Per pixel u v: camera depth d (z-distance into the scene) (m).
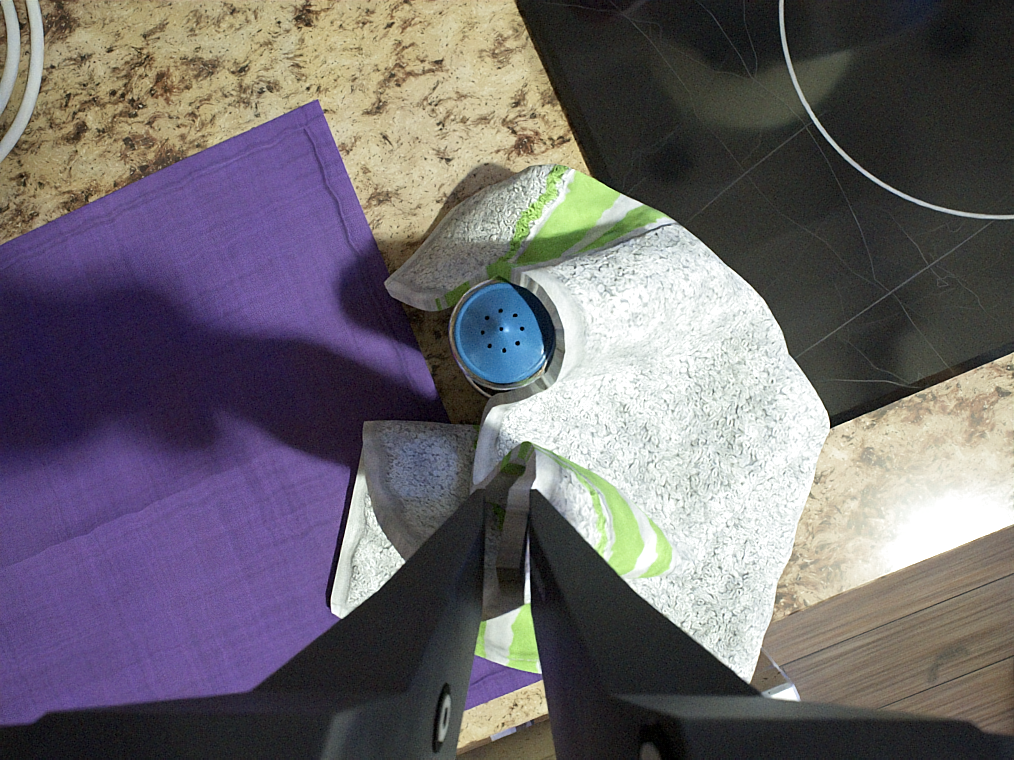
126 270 0.266
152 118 0.267
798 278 0.246
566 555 0.097
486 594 0.125
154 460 0.263
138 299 0.265
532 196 0.225
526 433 0.228
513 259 0.226
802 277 0.245
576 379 0.222
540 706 0.254
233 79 0.265
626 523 0.170
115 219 0.266
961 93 0.243
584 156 0.256
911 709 1.127
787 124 0.247
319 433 0.258
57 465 0.266
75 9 0.270
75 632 0.265
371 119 0.261
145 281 0.265
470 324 0.185
